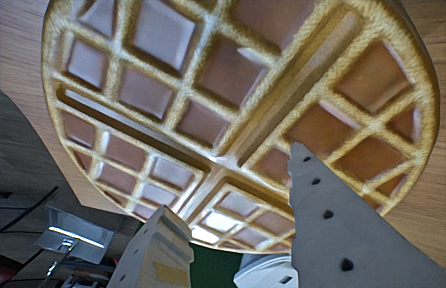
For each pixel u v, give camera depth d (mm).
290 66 77
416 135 84
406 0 118
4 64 184
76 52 86
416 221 228
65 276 3442
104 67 88
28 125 1346
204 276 685
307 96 81
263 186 122
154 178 128
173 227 89
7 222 2313
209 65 80
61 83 97
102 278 2585
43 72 92
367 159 96
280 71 76
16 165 1645
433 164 180
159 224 80
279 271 413
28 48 171
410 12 121
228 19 69
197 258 716
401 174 98
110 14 74
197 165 116
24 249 2796
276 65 75
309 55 75
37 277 3532
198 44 75
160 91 91
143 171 124
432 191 198
